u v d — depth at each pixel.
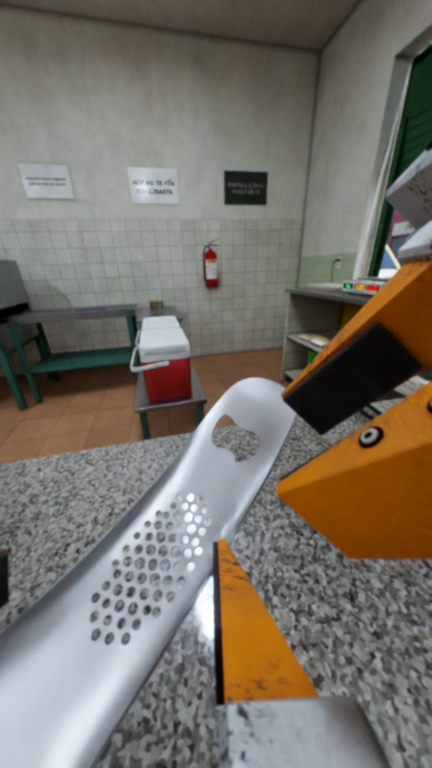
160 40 2.173
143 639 0.078
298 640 0.147
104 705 0.066
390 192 0.085
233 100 2.438
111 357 2.514
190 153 2.526
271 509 0.226
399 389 1.318
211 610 0.161
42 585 0.177
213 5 1.970
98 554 0.093
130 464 0.284
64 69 2.116
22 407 2.231
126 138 2.374
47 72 2.101
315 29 2.204
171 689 0.131
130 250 2.738
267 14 2.056
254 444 0.308
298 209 2.962
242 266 3.070
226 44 2.273
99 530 0.213
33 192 2.369
